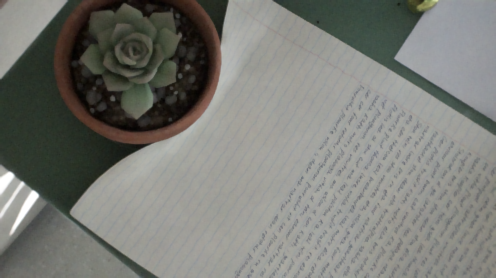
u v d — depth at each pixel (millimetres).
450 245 856
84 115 811
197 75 828
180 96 822
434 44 887
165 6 837
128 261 862
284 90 882
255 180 870
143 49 797
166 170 872
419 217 863
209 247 862
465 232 858
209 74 824
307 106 880
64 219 1583
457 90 881
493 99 879
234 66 881
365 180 869
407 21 891
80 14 826
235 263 860
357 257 860
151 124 822
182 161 873
